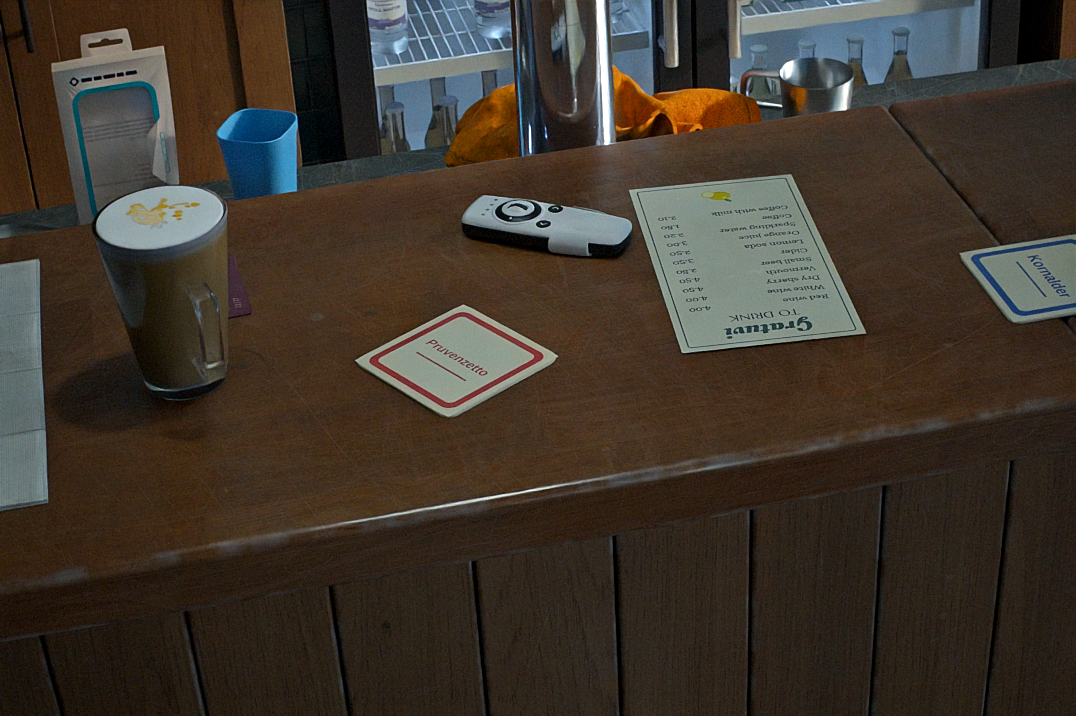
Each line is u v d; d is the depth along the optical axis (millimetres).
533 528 1190
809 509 1511
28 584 1135
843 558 1545
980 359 1269
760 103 1957
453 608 1486
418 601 1476
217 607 1439
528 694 1548
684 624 1545
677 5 2979
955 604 1600
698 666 1572
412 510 1172
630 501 1195
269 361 1311
